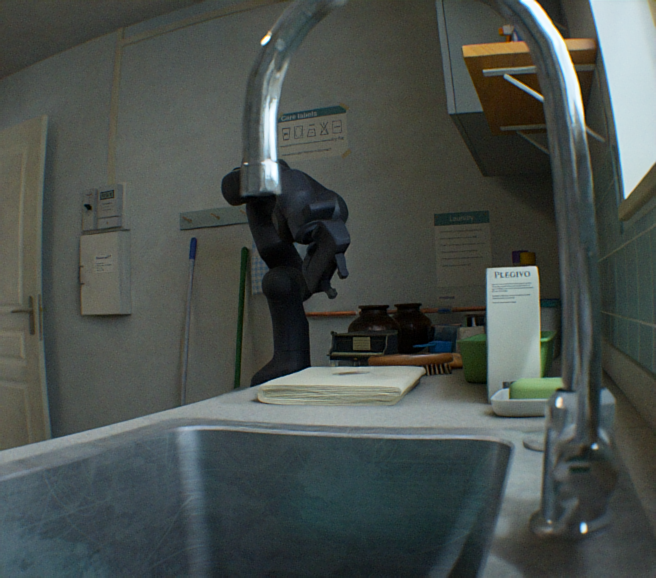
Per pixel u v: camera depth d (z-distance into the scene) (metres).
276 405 0.832
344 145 2.370
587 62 0.833
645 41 0.720
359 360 1.194
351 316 2.350
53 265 2.938
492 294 0.752
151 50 2.744
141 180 2.731
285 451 0.642
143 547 0.575
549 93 0.307
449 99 1.375
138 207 2.732
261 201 1.830
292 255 1.868
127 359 2.740
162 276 2.672
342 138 2.373
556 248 2.071
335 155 2.383
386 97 2.312
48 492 0.464
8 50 2.821
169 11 2.707
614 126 0.757
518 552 0.279
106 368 2.789
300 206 1.353
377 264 2.317
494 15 1.330
